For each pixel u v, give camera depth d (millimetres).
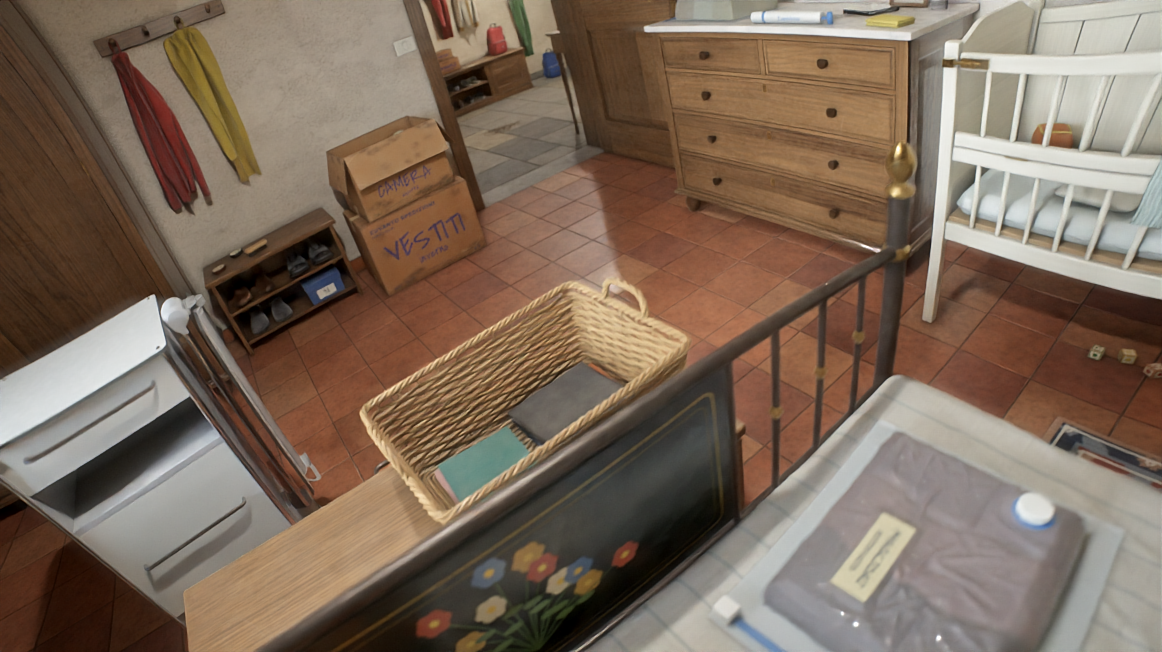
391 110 3109
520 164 4217
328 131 2956
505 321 1197
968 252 2138
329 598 967
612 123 3760
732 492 877
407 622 585
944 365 1703
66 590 1757
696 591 757
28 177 1814
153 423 1398
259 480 1376
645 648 708
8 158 1765
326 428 2209
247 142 2672
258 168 2761
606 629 831
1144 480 1205
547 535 659
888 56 1660
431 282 3005
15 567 1915
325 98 2880
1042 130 1617
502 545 622
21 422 1014
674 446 735
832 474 855
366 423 1033
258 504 1394
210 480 1291
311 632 509
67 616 1660
